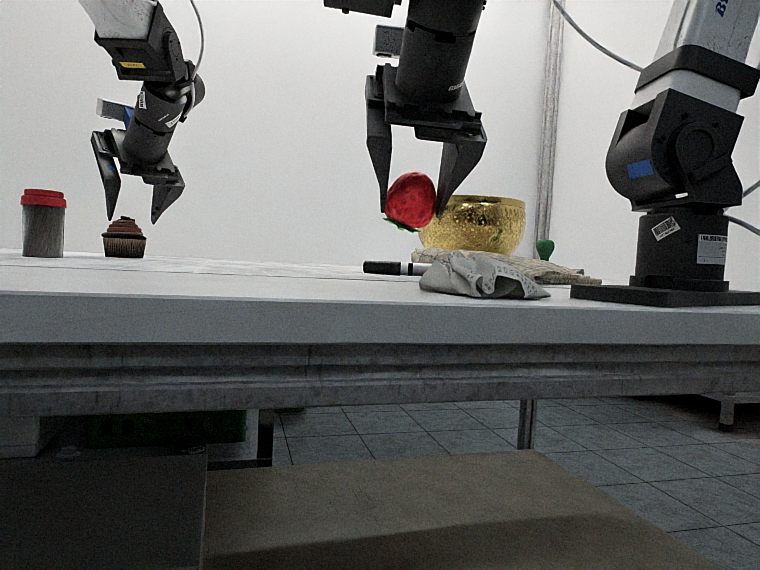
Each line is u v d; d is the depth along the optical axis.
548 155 1.412
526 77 1.410
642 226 0.417
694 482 1.840
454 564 0.868
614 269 1.189
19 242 1.081
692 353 0.343
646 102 0.408
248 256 1.221
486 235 0.896
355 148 1.281
